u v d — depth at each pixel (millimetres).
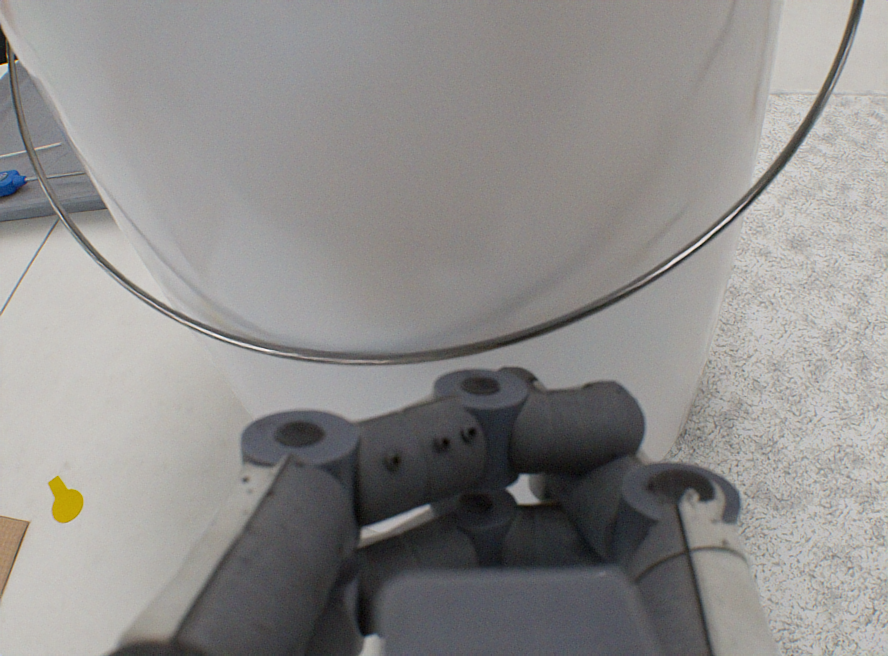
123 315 427
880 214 397
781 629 253
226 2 117
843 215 400
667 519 106
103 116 150
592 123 147
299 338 197
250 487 96
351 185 150
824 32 569
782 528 281
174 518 328
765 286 371
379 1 117
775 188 423
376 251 165
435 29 123
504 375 132
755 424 317
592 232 171
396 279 172
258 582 77
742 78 166
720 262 227
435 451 114
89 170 185
